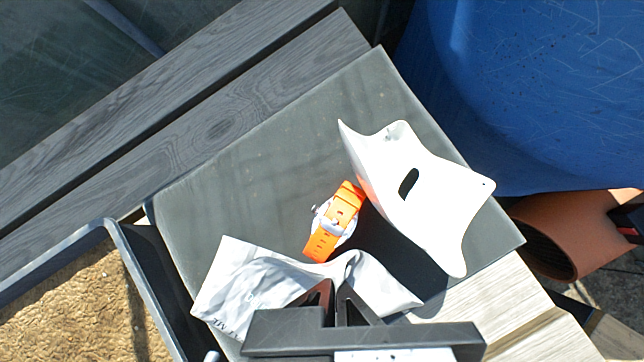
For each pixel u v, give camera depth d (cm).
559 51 17.7
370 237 22.4
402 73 43.6
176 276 22.4
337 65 24.2
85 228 18.9
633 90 16.1
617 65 15.7
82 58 29.9
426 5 31.1
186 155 25.1
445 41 27.5
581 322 38.9
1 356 21.5
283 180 23.7
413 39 36.8
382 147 19.9
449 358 6.6
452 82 28.9
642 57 14.6
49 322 21.0
